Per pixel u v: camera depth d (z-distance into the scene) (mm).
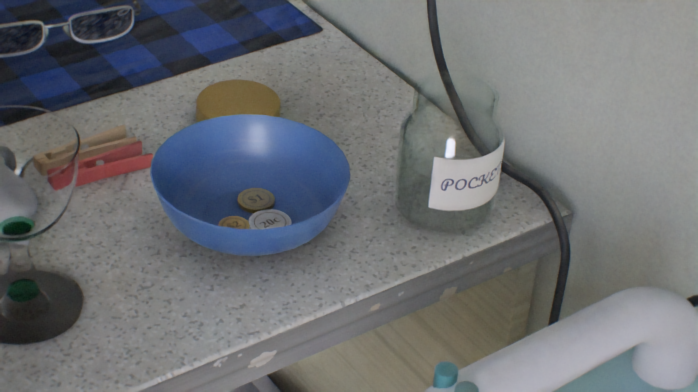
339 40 1145
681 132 889
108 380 817
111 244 918
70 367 824
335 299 886
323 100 1071
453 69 1076
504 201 979
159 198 897
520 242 956
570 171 995
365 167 1003
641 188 937
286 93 1076
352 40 1186
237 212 945
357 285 898
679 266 929
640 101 912
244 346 849
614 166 953
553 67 976
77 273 893
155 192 966
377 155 1016
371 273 908
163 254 913
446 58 1080
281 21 1162
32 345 838
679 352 769
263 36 1141
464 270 935
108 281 888
